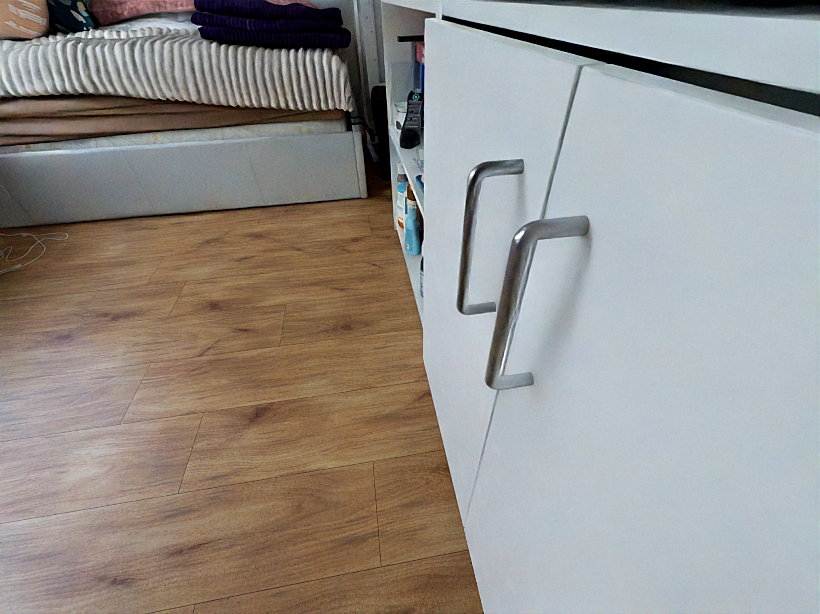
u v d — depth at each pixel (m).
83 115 1.407
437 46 0.413
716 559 0.127
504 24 0.284
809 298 0.091
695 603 0.139
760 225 0.100
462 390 0.501
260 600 0.608
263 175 1.621
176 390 0.935
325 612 0.594
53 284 1.295
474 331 0.403
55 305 1.206
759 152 0.098
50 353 1.043
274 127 1.550
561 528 0.245
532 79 0.211
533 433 0.273
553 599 0.274
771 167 0.095
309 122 1.560
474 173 0.235
